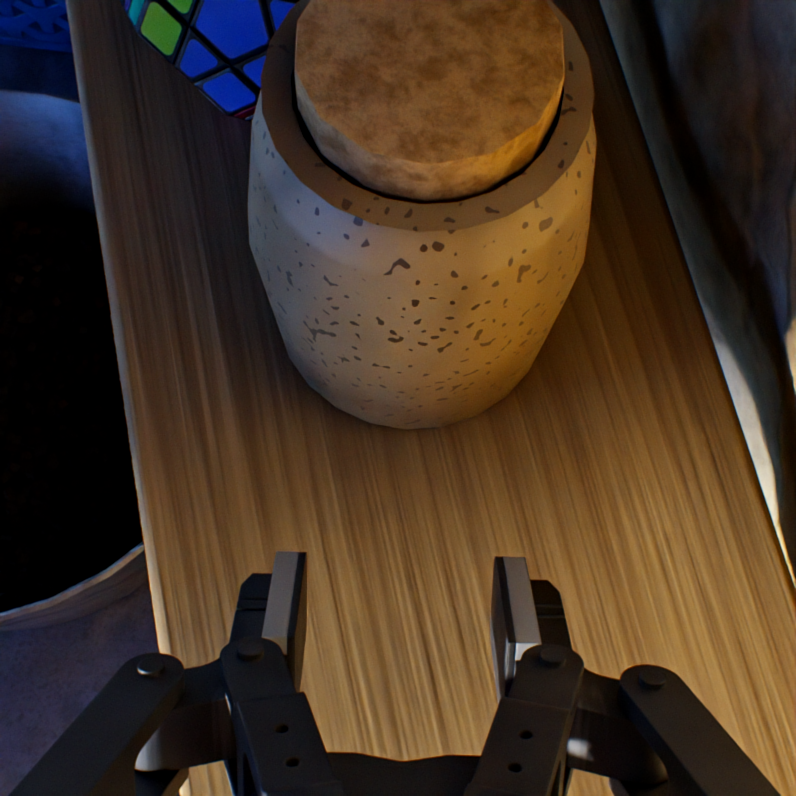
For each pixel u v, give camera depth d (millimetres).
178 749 241
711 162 363
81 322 554
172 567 319
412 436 332
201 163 362
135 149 363
